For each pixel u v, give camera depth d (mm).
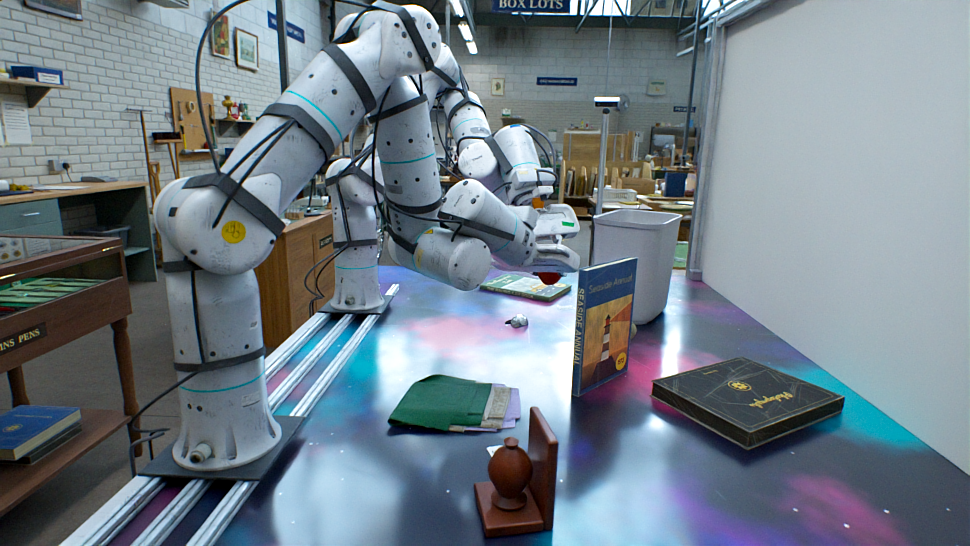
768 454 930
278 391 1075
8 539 1800
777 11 1570
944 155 954
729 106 1890
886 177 1098
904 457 931
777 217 1533
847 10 1243
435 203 1008
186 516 746
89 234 4428
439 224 1079
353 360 1277
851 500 814
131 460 879
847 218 1219
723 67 1954
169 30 5752
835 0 1290
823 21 1337
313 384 1149
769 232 1576
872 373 1121
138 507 750
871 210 1140
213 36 6514
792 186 1458
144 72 5380
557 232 1257
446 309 1674
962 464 897
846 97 1237
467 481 837
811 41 1388
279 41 4562
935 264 967
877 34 1139
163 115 5702
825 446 959
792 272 1444
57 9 4298
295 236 3452
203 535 688
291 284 3412
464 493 808
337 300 1576
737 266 1785
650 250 1498
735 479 858
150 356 3288
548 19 14171
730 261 1841
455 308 1686
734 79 1856
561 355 1337
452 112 1497
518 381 1187
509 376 1211
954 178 931
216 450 809
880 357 1099
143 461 2242
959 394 908
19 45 4007
